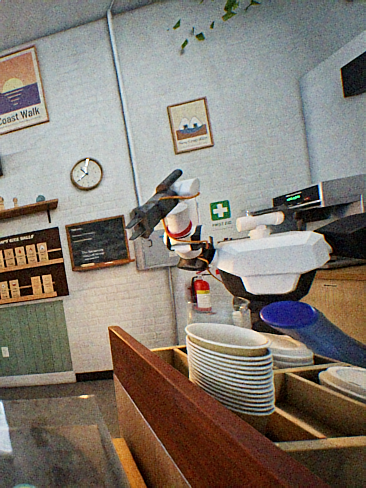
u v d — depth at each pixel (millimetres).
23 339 1530
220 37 1182
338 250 513
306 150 1160
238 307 770
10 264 1458
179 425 197
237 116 1204
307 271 527
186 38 1211
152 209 484
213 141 1224
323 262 506
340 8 1071
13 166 1445
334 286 877
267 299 624
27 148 1420
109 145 1336
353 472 153
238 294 678
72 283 1447
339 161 1039
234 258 643
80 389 1394
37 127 1398
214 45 1191
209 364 207
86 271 1426
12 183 1456
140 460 323
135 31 1253
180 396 190
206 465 163
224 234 1155
